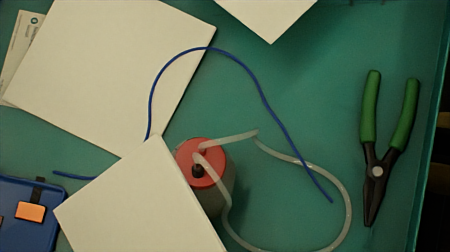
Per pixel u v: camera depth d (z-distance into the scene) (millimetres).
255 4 1149
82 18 1214
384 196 1177
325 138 1194
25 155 1184
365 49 1223
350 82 1212
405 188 1180
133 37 1209
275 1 1146
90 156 1185
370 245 1162
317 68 1216
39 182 1162
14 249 1153
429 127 1178
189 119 1198
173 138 1192
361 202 1175
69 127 1189
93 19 1213
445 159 1762
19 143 1188
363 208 1167
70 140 1190
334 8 1236
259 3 1149
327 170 1184
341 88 1210
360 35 1227
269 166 1184
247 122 1198
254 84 1210
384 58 1220
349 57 1220
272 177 1181
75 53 1206
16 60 1213
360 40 1225
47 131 1192
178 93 1196
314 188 1178
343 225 1168
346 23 1231
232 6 1153
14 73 1209
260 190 1177
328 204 1174
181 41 1208
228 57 1218
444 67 1171
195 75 1212
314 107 1203
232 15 1232
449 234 1812
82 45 1207
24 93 1197
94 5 1217
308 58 1219
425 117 1202
